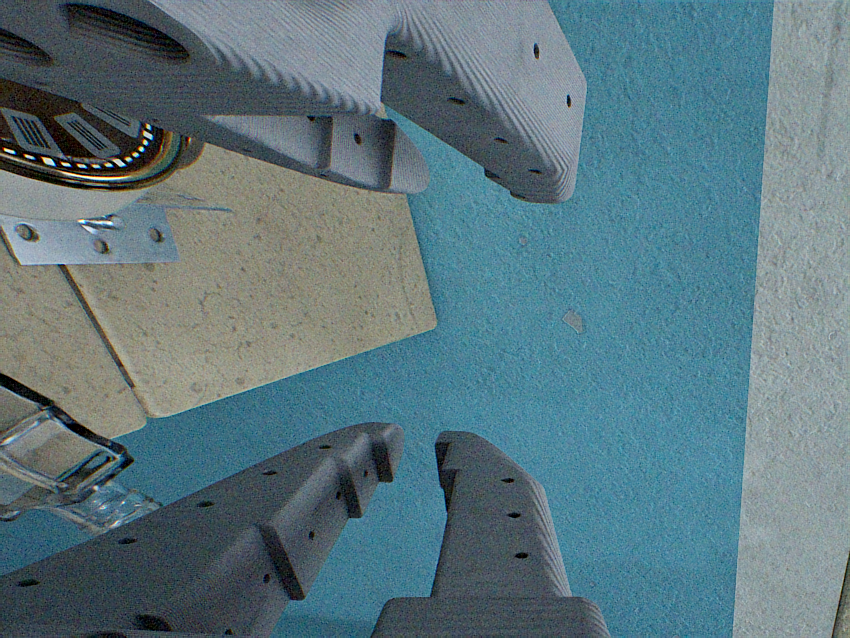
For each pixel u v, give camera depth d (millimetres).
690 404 566
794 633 713
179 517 79
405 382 618
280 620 921
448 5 54
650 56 417
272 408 675
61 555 71
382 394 633
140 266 330
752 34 399
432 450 663
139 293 332
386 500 723
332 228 438
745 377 539
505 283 534
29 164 215
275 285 405
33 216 237
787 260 476
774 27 395
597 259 506
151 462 770
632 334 538
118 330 326
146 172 245
